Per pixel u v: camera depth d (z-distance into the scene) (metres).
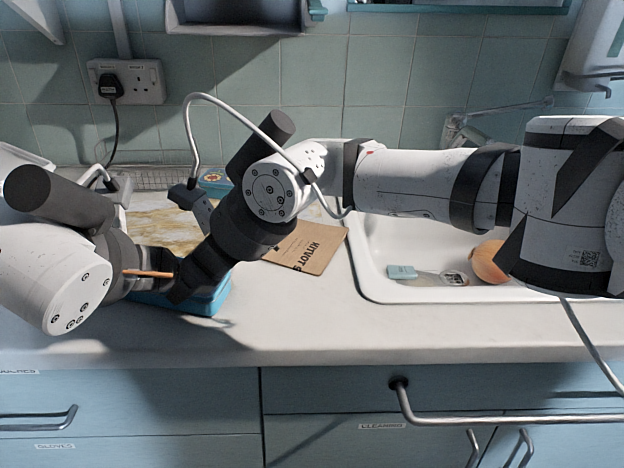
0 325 0.560
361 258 0.692
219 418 0.654
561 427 0.701
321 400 0.637
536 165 0.297
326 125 0.975
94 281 0.302
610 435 0.721
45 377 0.585
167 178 0.944
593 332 0.570
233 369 0.589
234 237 0.474
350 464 0.745
